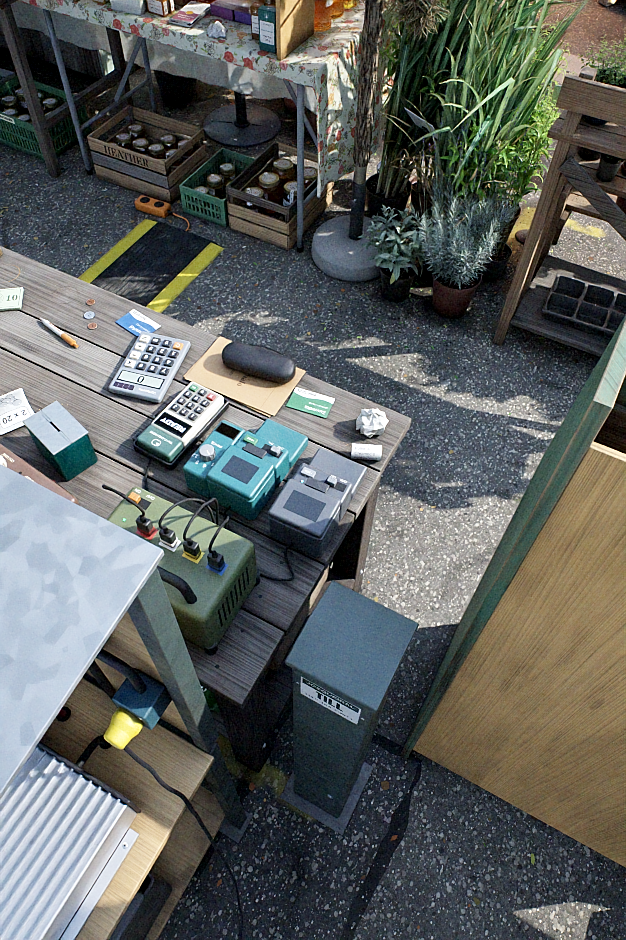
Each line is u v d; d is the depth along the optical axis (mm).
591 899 1546
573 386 2428
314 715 1035
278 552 1190
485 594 982
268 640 1099
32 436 1248
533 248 2181
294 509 1140
